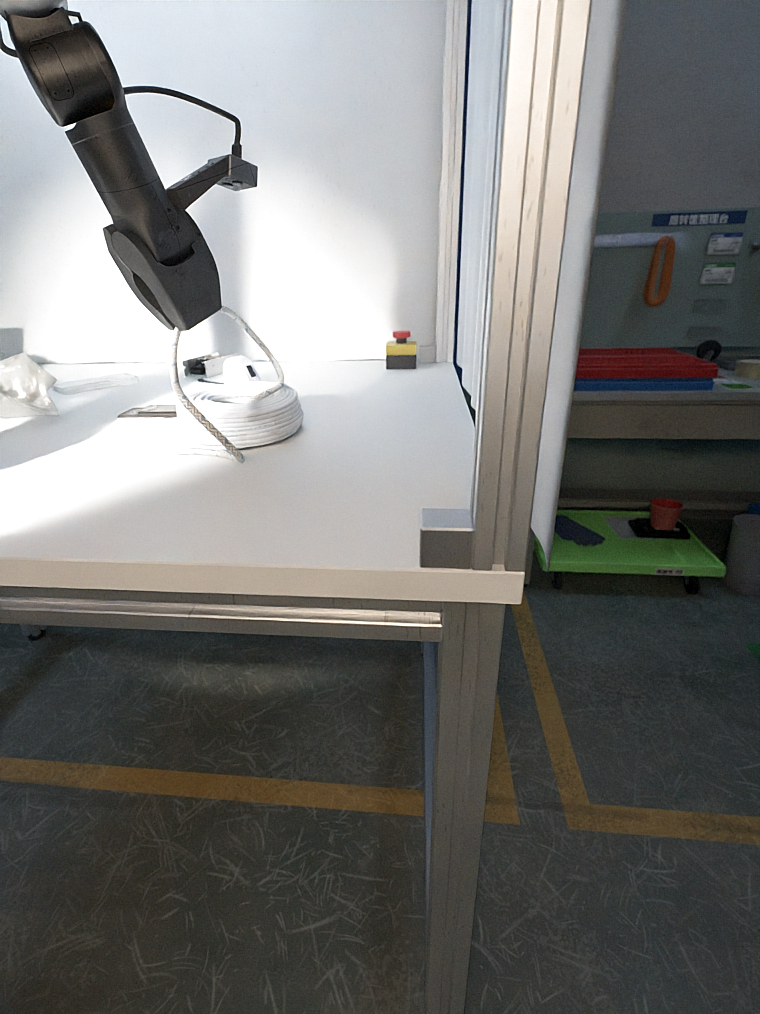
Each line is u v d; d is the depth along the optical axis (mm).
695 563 1770
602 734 1296
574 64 264
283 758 1258
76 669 1560
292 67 1050
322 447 670
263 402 669
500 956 888
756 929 914
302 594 417
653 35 1686
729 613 1719
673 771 1198
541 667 1514
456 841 557
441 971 646
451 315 1171
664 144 1800
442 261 1127
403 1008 830
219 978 871
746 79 1707
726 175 1818
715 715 1340
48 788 1201
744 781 1171
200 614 451
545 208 291
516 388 342
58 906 977
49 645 1664
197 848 1068
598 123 301
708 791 1151
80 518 496
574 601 1802
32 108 1127
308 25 1019
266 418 658
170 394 981
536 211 300
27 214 1218
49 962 898
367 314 1238
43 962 898
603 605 1777
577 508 2390
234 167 580
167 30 1046
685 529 1929
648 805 1125
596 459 2286
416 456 630
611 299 1864
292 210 1157
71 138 490
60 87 456
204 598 441
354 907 962
